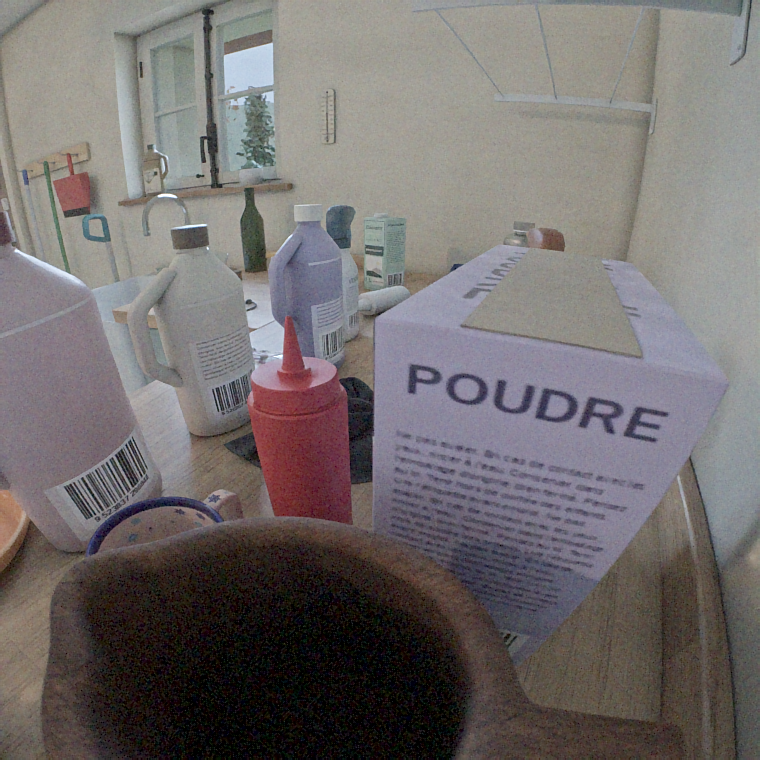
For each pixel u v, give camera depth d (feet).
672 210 1.713
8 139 4.987
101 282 5.963
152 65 3.814
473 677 0.256
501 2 0.995
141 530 0.755
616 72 2.235
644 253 2.321
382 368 0.392
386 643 0.542
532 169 2.968
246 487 1.185
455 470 0.428
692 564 0.725
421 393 0.391
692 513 0.854
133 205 4.804
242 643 0.498
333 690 0.624
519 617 0.545
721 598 0.631
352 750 0.517
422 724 0.536
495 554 0.480
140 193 4.892
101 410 0.858
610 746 0.192
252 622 0.466
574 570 0.444
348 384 1.548
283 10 2.735
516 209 3.221
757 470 0.684
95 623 0.274
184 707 0.388
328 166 3.611
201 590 0.365
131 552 0.319
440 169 3.261
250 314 2.695
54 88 4.109
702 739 0.396
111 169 4.594
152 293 1.063
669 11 1.547
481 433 0.389
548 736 0.203
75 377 0.770
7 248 0.617
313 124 3.397
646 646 0.689
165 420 1.506
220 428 1.403
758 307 0.809
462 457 0.414
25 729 0.475
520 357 0.331
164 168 4.489
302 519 0.381
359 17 2.609
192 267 1.123
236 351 1.330
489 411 0.372
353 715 0.579
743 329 0.882
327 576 0.407
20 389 0.659
